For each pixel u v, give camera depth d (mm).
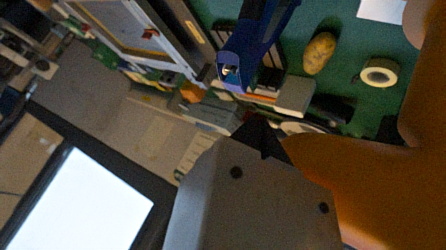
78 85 1745
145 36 520
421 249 128
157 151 1156
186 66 613
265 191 116
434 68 164
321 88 556
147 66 1023
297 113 519
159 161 1126
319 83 542
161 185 1065
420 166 139
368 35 366
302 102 520
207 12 501
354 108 533
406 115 170
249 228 100
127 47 755
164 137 1176
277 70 529
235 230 96
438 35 177
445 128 141
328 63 467
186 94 858
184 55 586
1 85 2062
